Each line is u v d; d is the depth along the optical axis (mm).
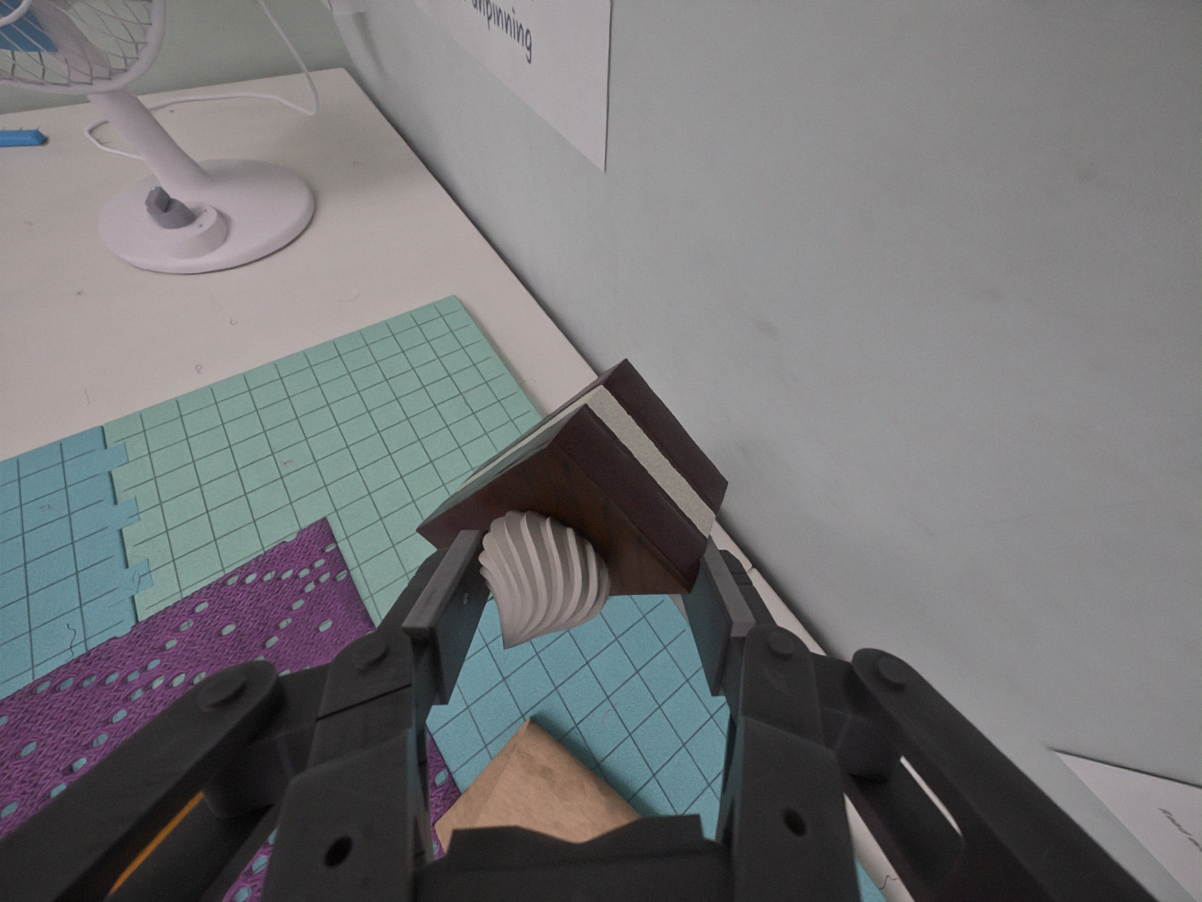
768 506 292
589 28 201
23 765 208
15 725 215
